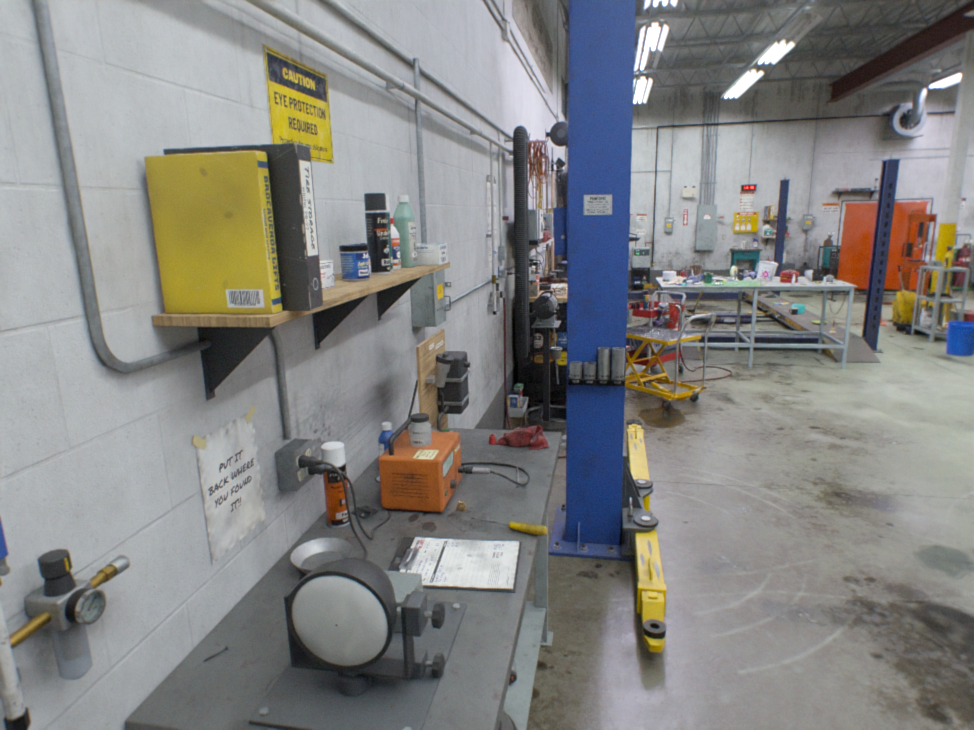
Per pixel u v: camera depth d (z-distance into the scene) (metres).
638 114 13.892
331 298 1.353
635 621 2.761
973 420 5.214
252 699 1.144
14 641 0.846
